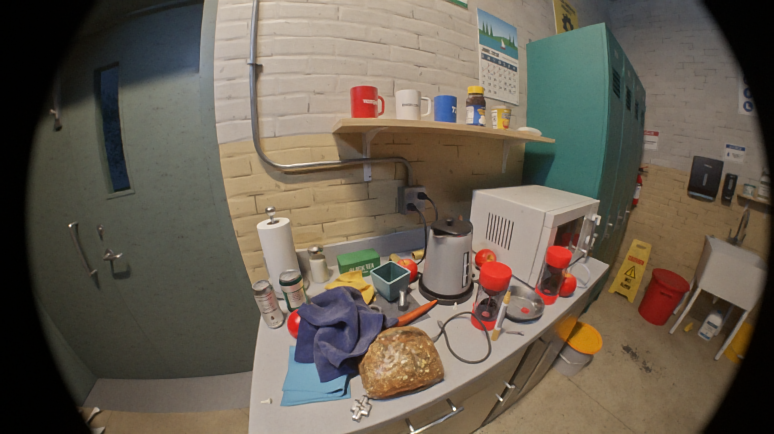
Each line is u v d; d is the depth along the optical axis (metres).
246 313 0.967
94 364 0.505
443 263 0.559
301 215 0.707
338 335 0.417
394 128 0.600
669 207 1.238
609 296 1.584
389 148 0.767
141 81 0.465
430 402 0.321
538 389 0.944
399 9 0.604
